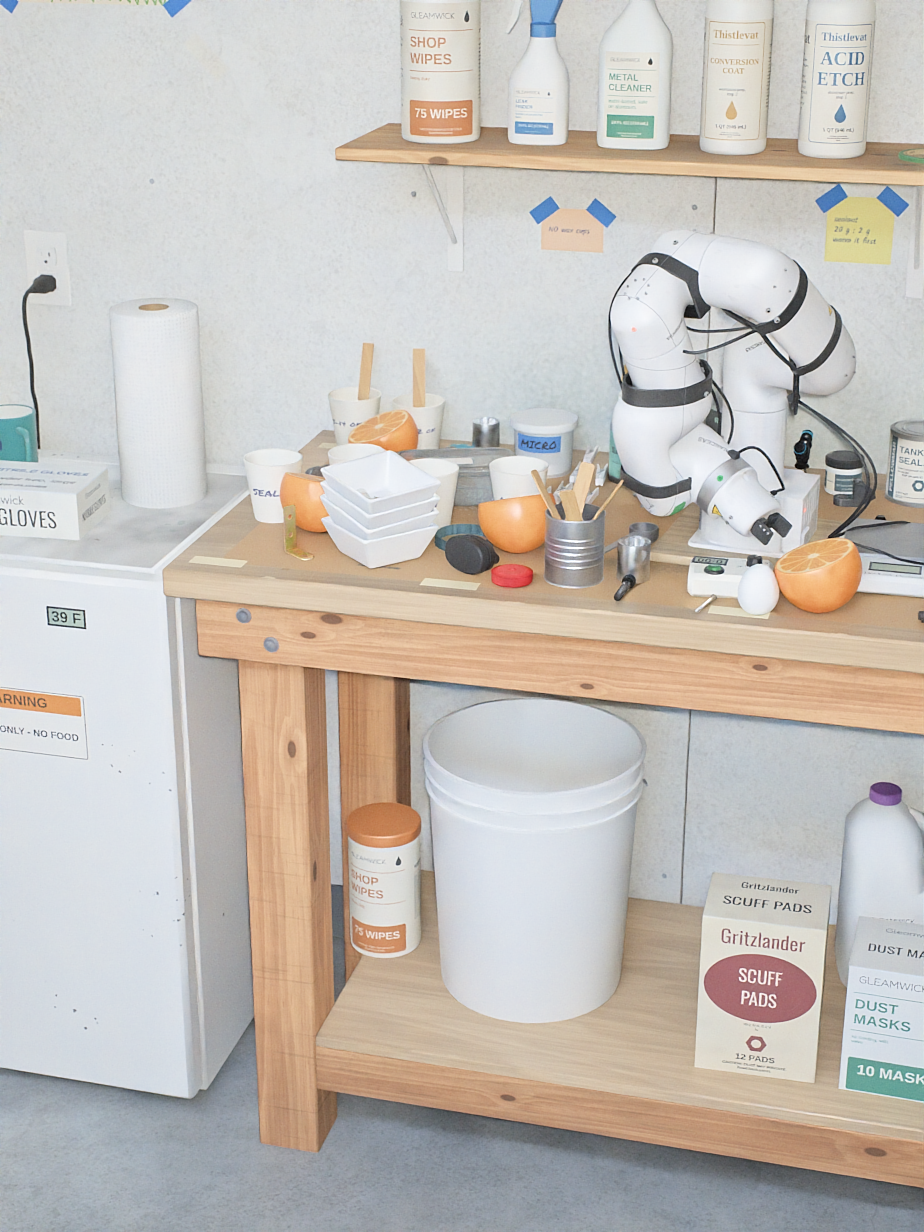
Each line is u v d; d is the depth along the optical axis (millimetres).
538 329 2841
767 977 2558
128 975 2779
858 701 2277
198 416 2805
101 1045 2838
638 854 3112
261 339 2959
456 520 2585
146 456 2786
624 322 2188
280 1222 2644
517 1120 2667
